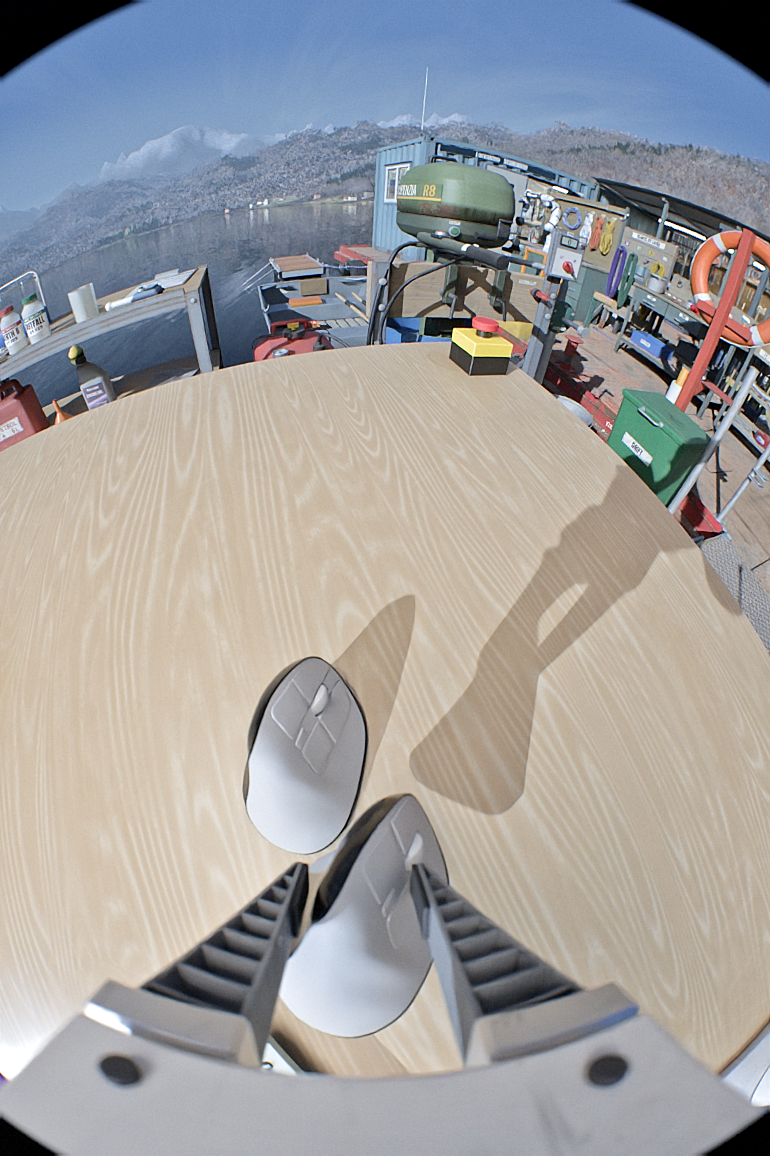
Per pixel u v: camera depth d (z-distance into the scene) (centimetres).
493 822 20.6
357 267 502.9
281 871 18.5
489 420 44.3
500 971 6.1
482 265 93.9
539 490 37.3
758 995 8.5
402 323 142.5
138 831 18.7
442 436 41.4
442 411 44.6
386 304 91.5
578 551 33.0
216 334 126.0
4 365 59.9
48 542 31.0
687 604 30.4
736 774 21.2
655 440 125.7
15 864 15.0
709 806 20.1
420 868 11.7
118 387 115.7
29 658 24.1
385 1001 9.5
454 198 68.6
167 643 26.1
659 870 17.9
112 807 19.2
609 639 28.0
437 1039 12.6
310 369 50.3
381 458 38.5
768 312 150.5
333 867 10.2
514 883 18.5
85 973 12.0
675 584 31.6
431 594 29.5
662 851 18.7
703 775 21.5
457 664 26.5
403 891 11.5
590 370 272.6
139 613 27.3
